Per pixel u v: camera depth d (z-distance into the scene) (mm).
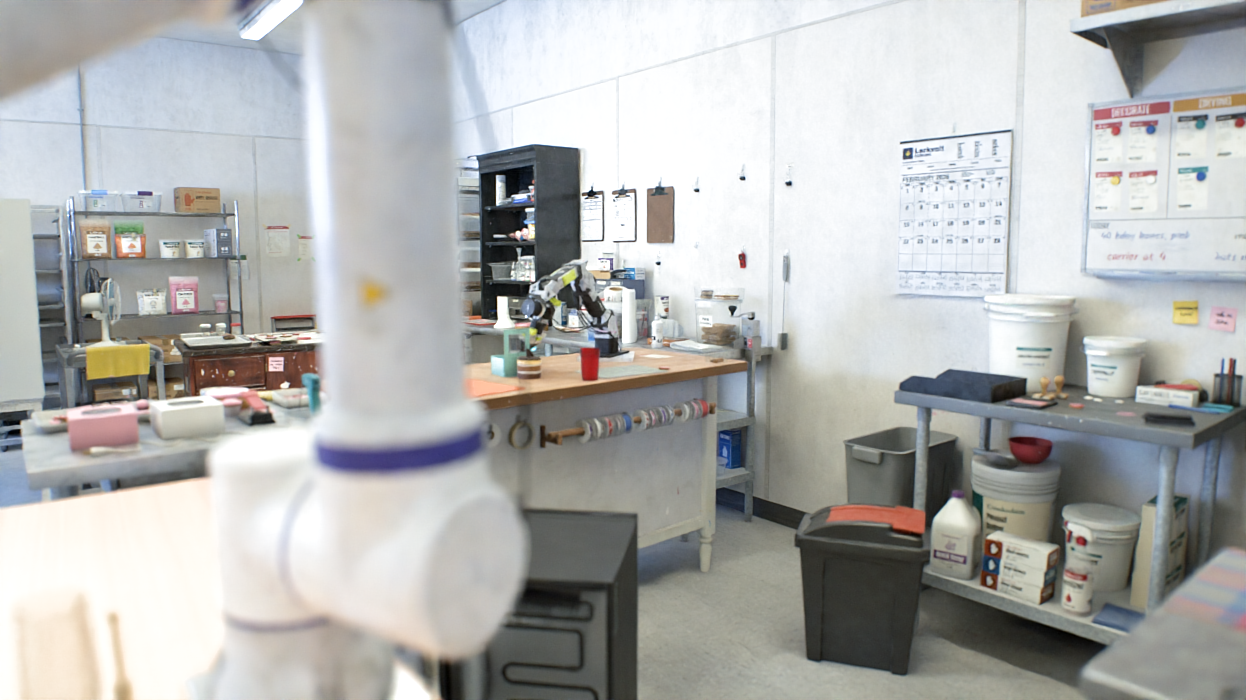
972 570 2692
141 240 6171
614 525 2069
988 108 3054
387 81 644
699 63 4255
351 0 631
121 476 1804
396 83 647
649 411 2994
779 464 4025
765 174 3959
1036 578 2494
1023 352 2719
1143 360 2691
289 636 788
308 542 723
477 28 6057
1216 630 946
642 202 4703
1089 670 865
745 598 3164
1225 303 2485
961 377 2837
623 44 4732
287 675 786
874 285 3520
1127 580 2661
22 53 542
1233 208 2437
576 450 2911
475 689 1791
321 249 677
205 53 6682
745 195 4073
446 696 1840
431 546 666
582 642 1762
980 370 3163
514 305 5274
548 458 2828
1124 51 2571
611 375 2917
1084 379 2851
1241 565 1143
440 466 689
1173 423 2156
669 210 4508
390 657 880
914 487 3030
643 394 3114
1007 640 2773
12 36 532
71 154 6138
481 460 740
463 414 714
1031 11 2893
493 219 5585
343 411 686
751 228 4058
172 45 6516
